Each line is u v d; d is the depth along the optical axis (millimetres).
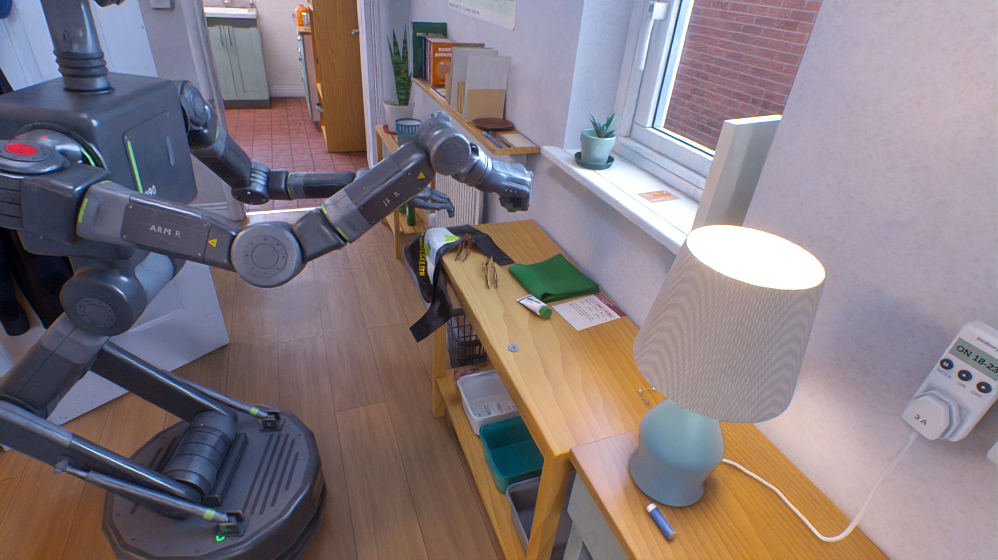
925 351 629
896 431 675
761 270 647
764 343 528
